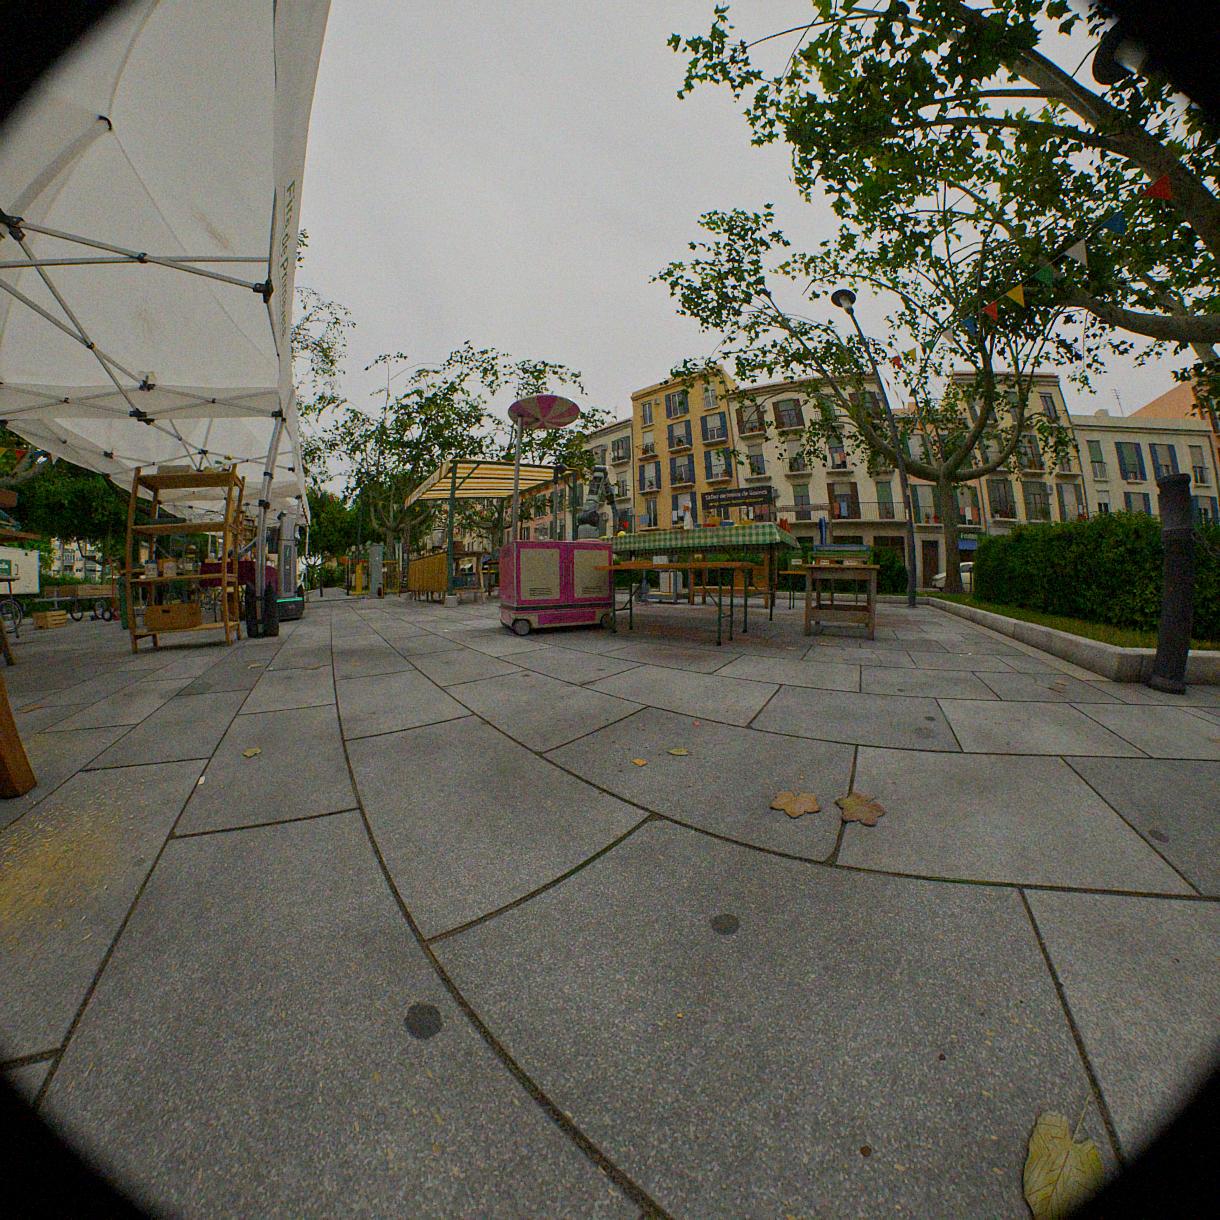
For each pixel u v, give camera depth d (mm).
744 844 350
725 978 139
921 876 161
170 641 860
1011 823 129
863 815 326
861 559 2010
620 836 401
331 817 308
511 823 418
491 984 133
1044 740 207
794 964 131
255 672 830
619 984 148
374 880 226
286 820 249
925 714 570
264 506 1488
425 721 765
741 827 389
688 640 1964
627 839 393
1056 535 763
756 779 516
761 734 701
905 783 355
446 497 6831
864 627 2051
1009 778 203
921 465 4348
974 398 2477
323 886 176
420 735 681
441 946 165
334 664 1172
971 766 296
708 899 258
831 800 394
